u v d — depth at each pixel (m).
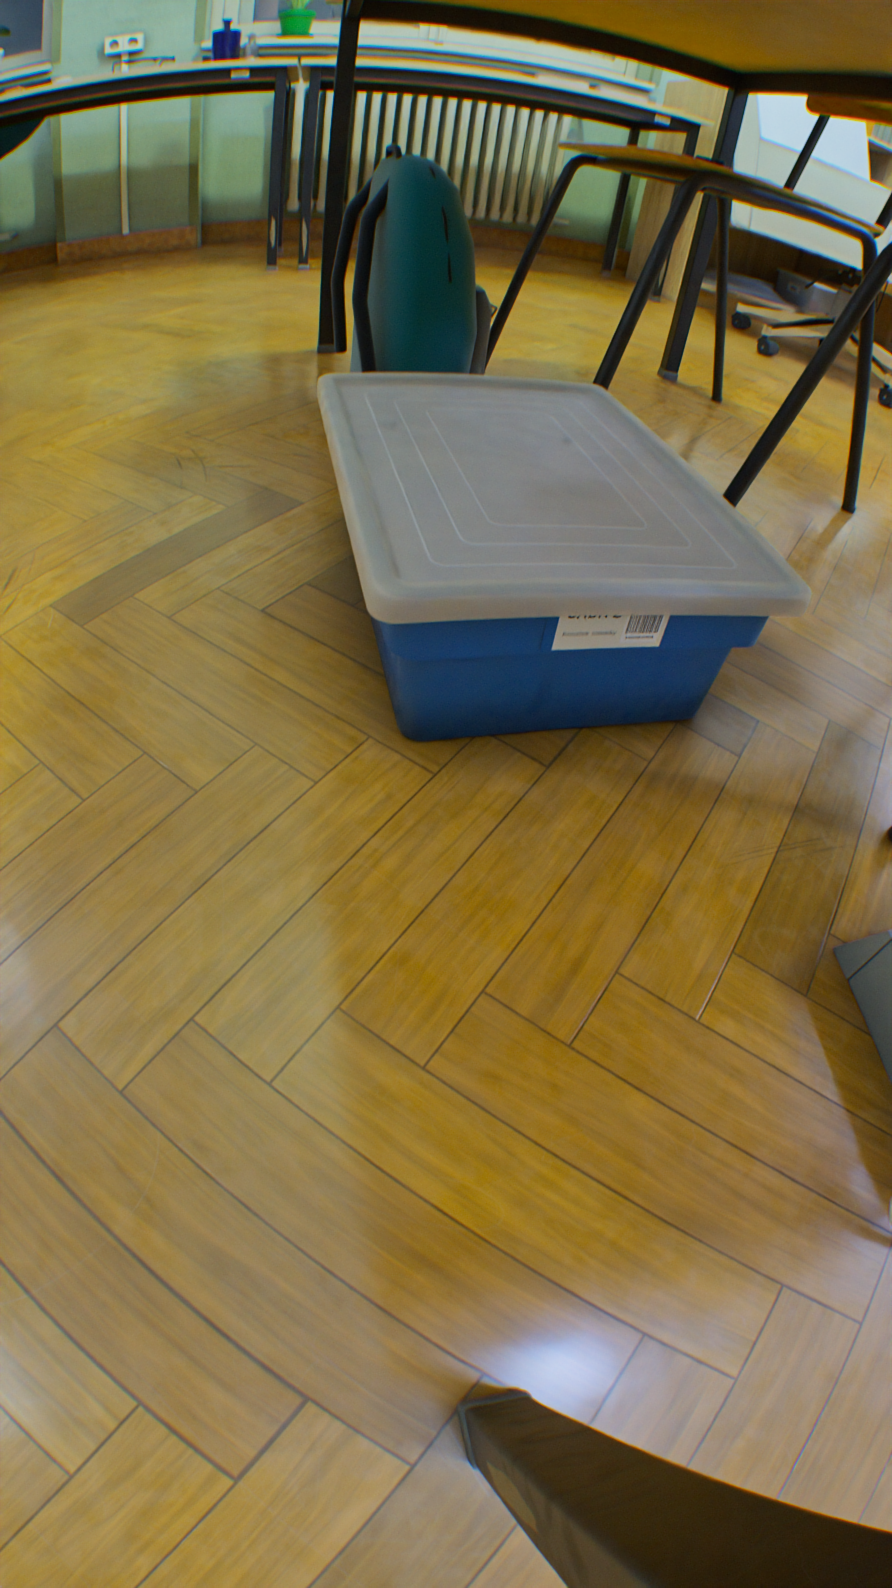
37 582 0.623
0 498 0.734
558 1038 0.404
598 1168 0.356
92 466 0.795
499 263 2.221
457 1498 0.237
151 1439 0.233
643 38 0.710
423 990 0.413
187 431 0.878
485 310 0.859
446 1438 0.257
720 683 0.635
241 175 2.090
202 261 1.948
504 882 0.468
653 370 1.350
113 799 0.470
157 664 0.562
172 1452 0.231
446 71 1.341
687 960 0.446
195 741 0.513
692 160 0.581
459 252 0.753
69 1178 0.311
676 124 1.547
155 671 0.556
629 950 0.447
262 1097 0.359
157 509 0.727
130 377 1.038
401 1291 0.304
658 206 2.062
